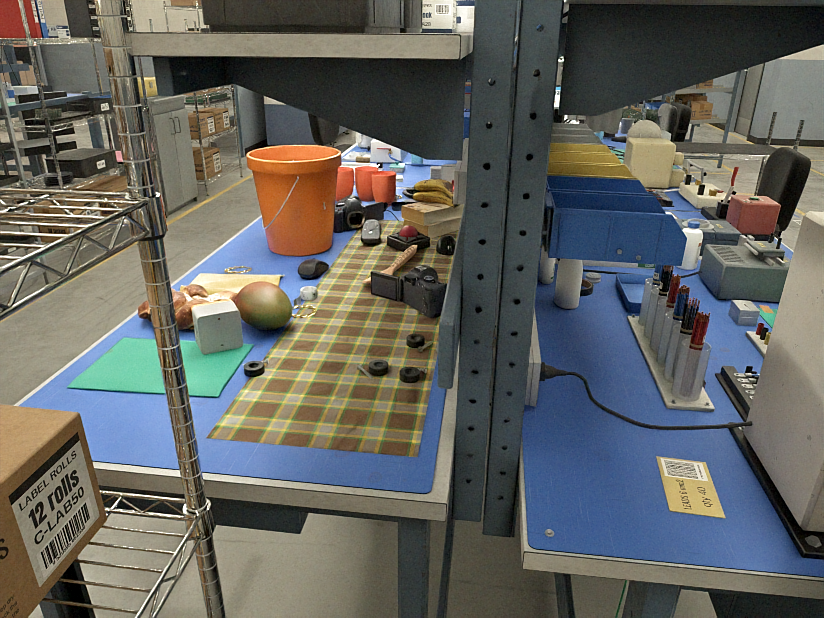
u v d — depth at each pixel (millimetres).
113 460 913
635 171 2687
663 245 875
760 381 976
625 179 1060
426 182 1960
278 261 1710
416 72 775
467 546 1964
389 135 812
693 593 1802
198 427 992
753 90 9793
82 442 694
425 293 1354
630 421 1079
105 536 1986
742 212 1985
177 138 5418
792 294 891
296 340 1272
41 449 629
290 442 957
